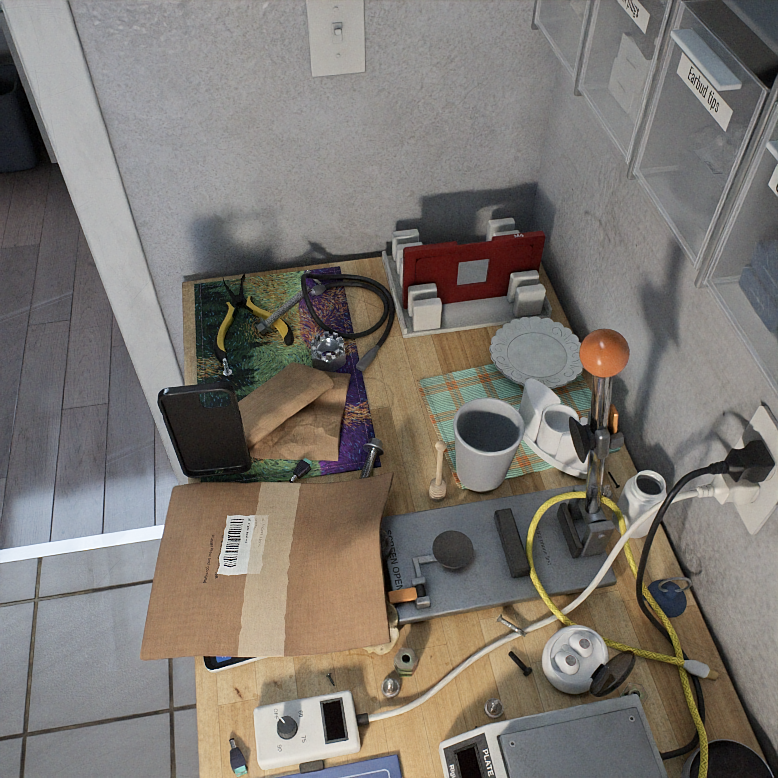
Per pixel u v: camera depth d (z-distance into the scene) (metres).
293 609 0.847
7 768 1.546
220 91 0.996
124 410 2.122
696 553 0.867
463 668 0.819
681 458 0.872
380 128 1.081
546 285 1.192
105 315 2.350
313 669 0.824
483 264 1.210
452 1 0.961
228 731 0.784
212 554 0.894
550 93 1.087
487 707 0.791
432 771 0.760
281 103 1.025
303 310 1.156
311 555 0.879
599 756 0.704
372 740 0.779
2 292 2.414
